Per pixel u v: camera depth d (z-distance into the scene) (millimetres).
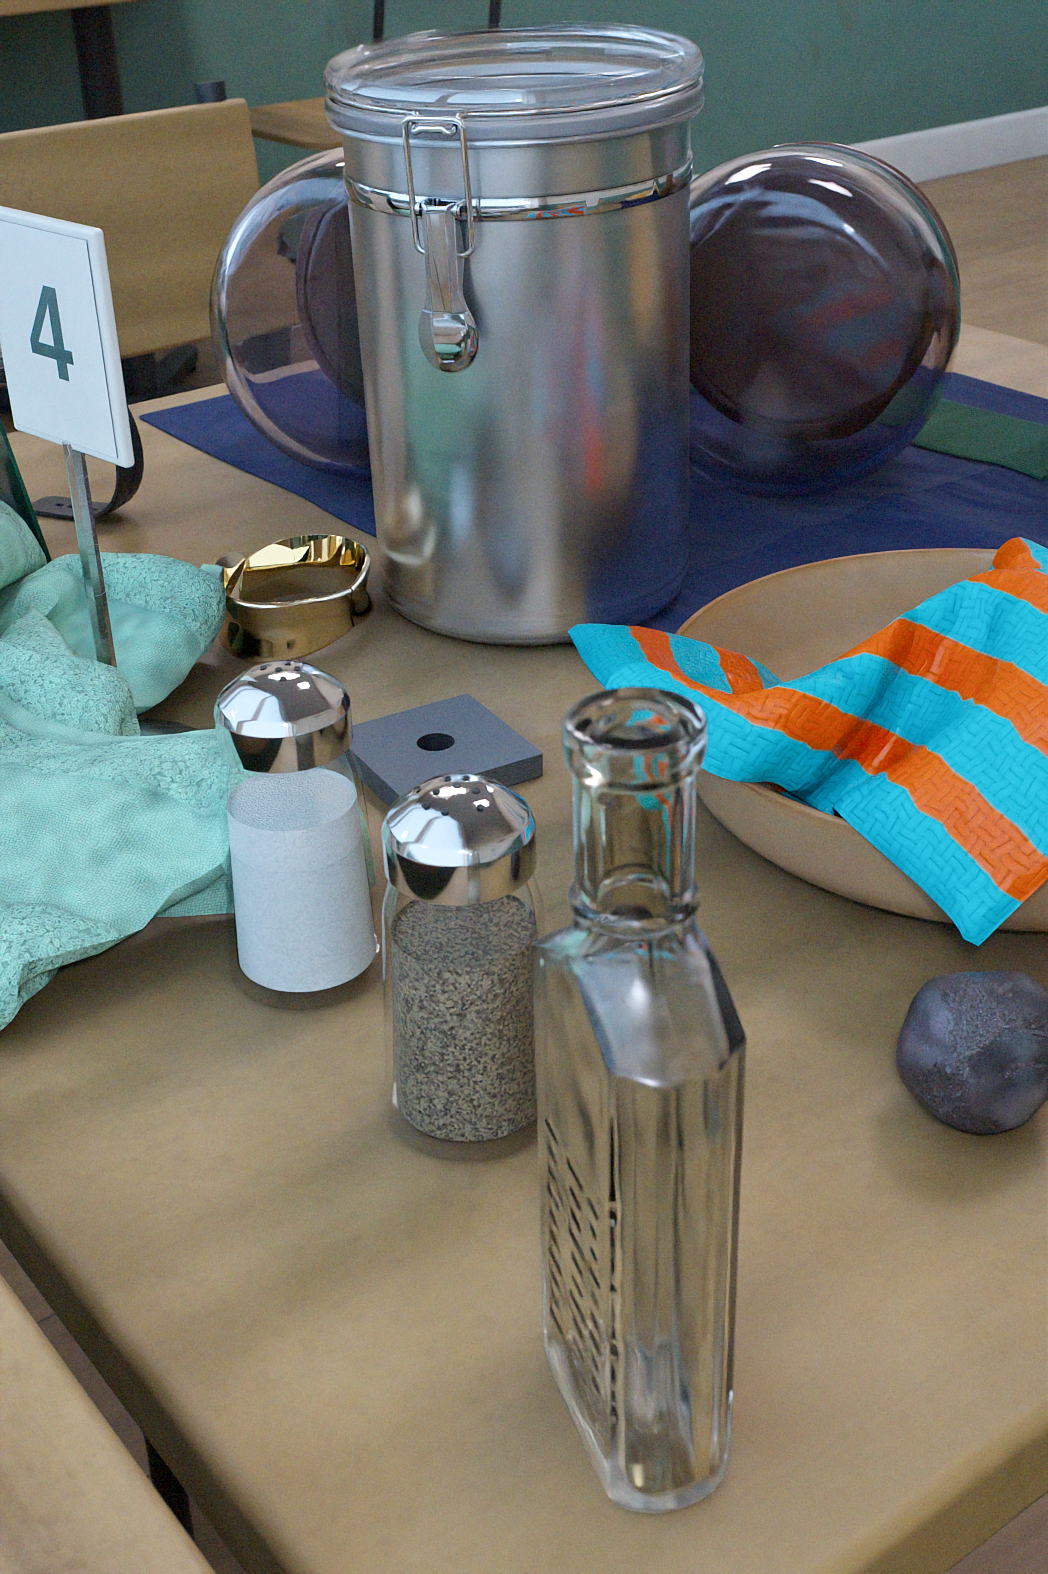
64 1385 325
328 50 3645
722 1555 330
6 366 540
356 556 691
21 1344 333
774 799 487
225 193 1250
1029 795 441
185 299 1251
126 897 478
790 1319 379
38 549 657
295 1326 381
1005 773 446
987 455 813
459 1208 410
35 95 3331
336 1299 387
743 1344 373
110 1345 386
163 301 1241
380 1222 407
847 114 4551
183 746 505
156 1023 473
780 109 4414
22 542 641
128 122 1196
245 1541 350
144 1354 376
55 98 3355
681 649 540
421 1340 377
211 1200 415
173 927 511
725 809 515
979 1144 424
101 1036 469
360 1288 390
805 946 495
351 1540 335
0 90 3290
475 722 596
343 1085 449
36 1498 304
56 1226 409
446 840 388
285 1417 360
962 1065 409
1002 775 446
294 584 705
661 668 508
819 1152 423
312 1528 338
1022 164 4942
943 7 4611
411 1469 349
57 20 3304
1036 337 3545
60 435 534
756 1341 374
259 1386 367
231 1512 351
